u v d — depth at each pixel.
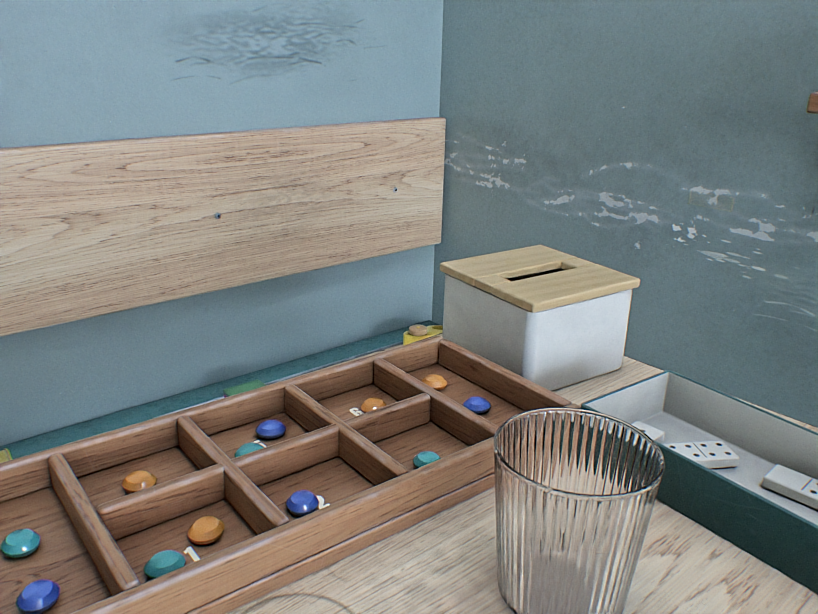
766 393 0.999
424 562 0.427
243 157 1.112
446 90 1.351
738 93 0.943
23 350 1.018
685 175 1.023
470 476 0.478
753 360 1.004
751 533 0.435
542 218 1.239
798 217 0.918
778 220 0.938
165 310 1.137
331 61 1.198
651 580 0.417
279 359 1.305
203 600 0.372
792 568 0.418
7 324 0.964
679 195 1.036
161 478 0.479
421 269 1.466
